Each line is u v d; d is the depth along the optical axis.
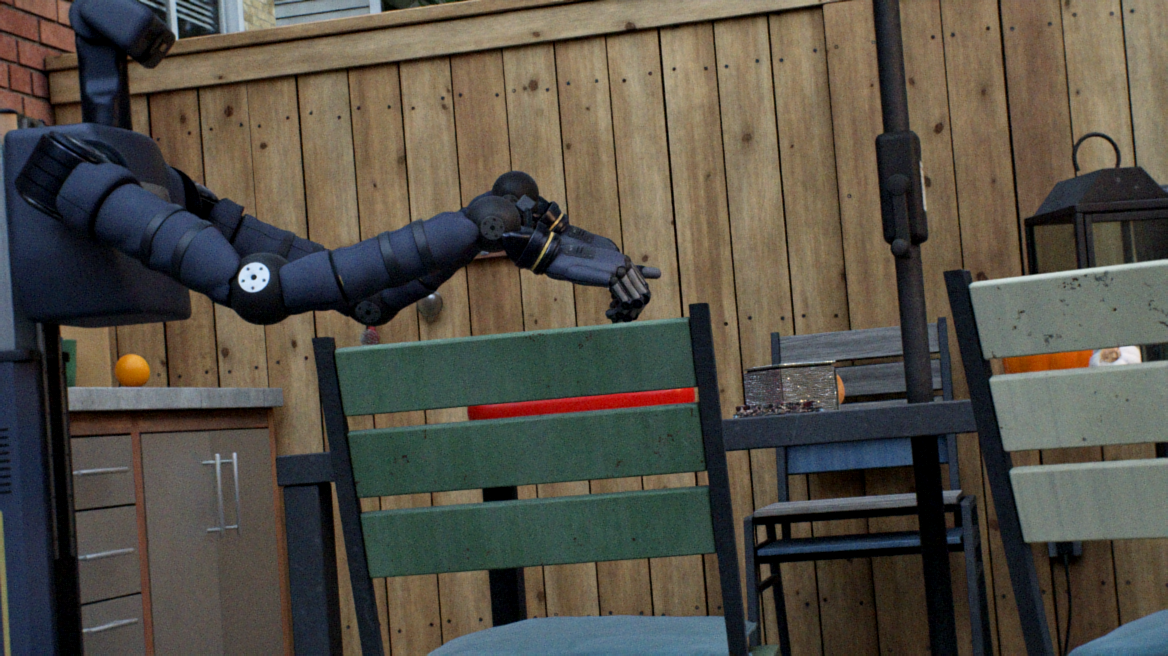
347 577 5.242
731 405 5.004
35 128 2.824
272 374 5.315
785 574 4.956
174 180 3.050
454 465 2.144
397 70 5.258
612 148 5.104
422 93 5.237
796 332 4.970
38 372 2.904
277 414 5.307
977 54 4.885
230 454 4.976
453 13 5.191
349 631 5.235
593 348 2.093
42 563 2.873
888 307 4.898
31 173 2.679
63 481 2.958
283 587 5.214
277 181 5.331
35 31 5.454
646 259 5.072
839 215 4.954
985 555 4.838
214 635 4.802
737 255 5.014
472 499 5.165
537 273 2.615
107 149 2.801
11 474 2.866
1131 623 2.056
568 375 2.104
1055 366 2.554
